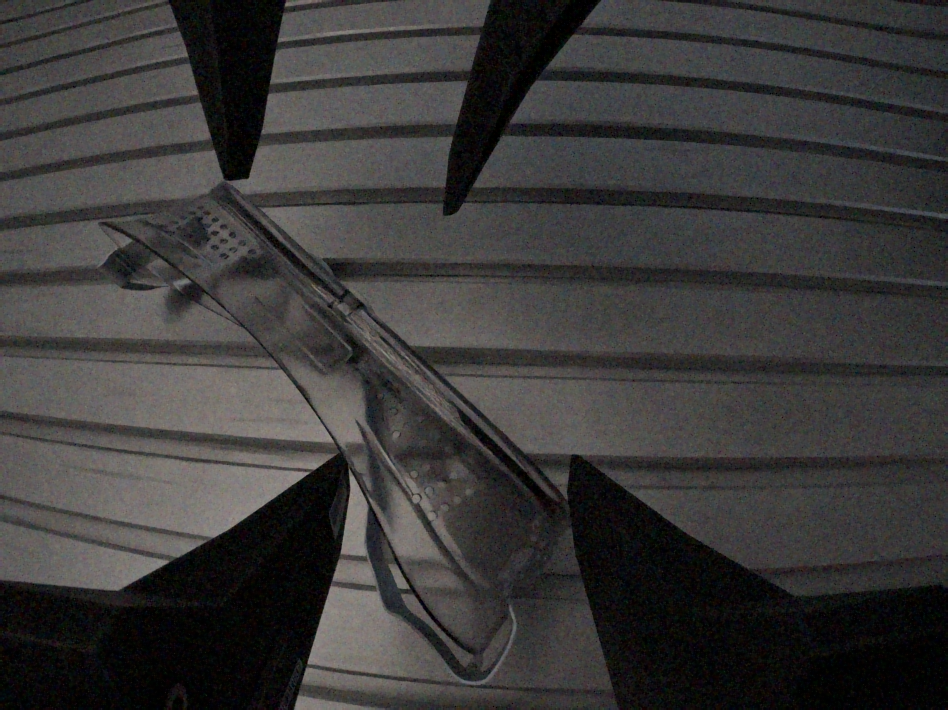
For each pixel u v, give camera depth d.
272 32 0.149
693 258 0.209
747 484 0.186
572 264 0.214
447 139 0.242
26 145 0.282
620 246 0.213
